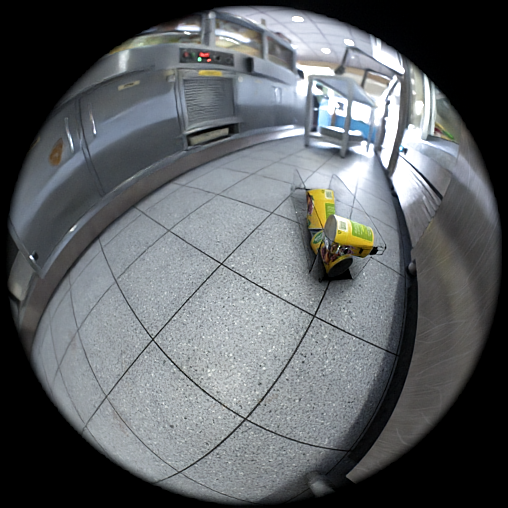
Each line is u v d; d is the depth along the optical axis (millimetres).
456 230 100
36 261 182
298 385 235
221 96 675
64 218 311
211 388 234
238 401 218
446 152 103
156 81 316
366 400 179
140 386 211
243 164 915
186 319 331
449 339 61
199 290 379
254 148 1207
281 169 846
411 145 341
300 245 463
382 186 808
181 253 457
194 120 715
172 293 373
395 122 470
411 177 383
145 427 137
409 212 381
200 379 245
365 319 307
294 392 226
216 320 331
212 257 444
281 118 1294
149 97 363
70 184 282
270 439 156
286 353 281
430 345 96
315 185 717
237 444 148
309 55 1595
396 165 583
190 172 894
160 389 217
